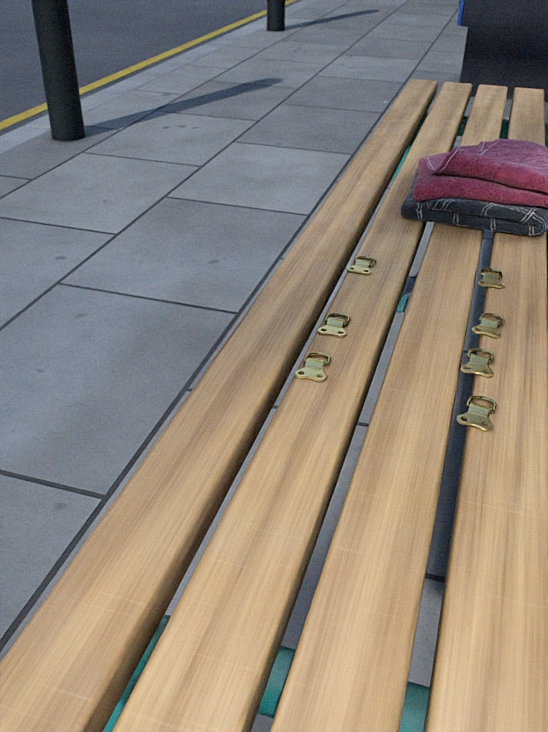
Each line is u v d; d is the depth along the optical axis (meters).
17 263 1.763
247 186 2.242
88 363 1.398
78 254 1.811
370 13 5.437
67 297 1.621
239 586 0.401
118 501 0.455
